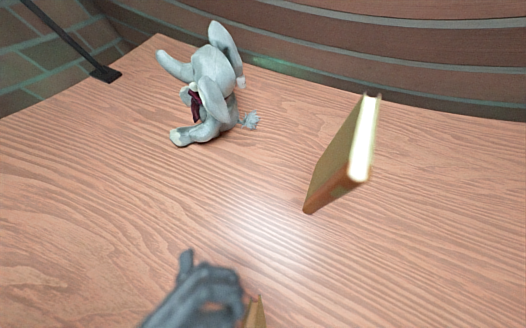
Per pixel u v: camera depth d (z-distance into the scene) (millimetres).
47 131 442
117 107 487
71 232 338
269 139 443
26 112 466
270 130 457
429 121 472
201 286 118
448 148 432
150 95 512
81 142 431
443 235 340
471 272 315
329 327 275
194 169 400
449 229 345
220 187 380
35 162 404
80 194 371
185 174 394
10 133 436
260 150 427
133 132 448
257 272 305
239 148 429
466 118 474
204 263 142
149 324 117
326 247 325
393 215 355
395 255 321
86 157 412
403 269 312
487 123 465
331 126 465
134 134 445
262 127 462
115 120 465
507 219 357
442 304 294
